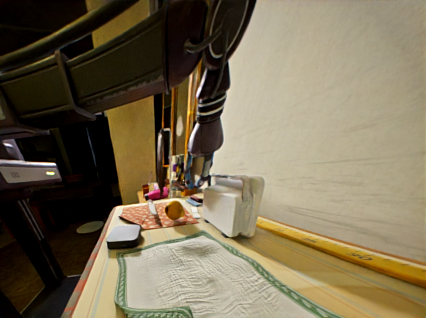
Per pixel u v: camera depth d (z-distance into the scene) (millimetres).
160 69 260
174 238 345
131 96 313
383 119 274
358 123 293
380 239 283
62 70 314
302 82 358
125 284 233
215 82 257
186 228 404
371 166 283
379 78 279
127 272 259
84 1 2042
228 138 576
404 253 269
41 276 1018
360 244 299
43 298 977
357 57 297
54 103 352
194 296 200
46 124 424
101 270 276
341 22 316
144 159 1470
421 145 253
